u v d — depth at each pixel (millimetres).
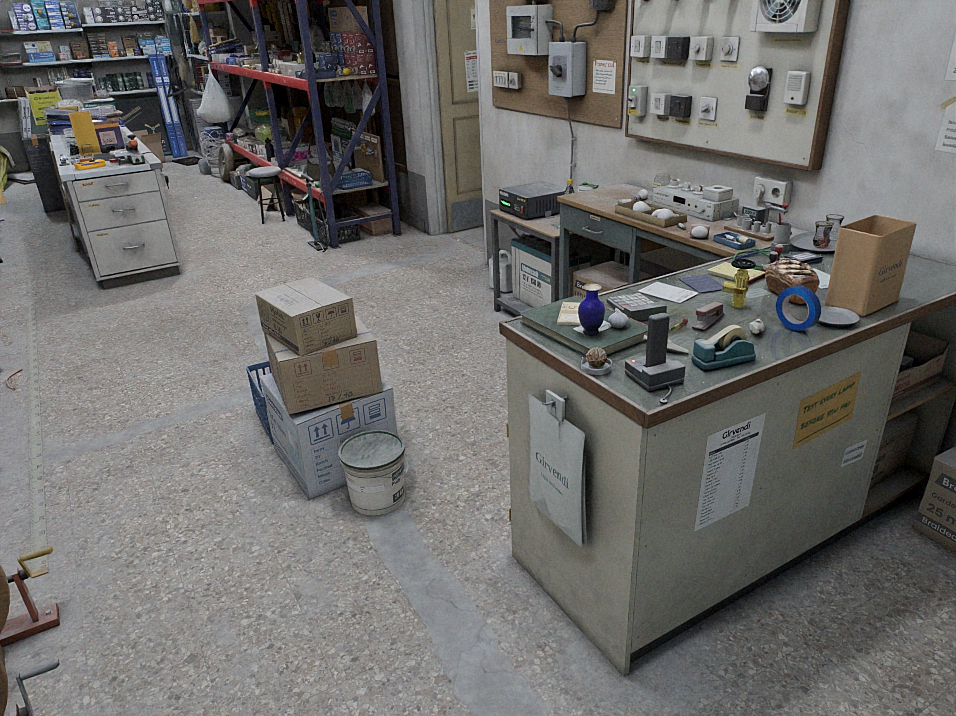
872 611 2109
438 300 4471
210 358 3849
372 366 2638
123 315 4459
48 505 2734
